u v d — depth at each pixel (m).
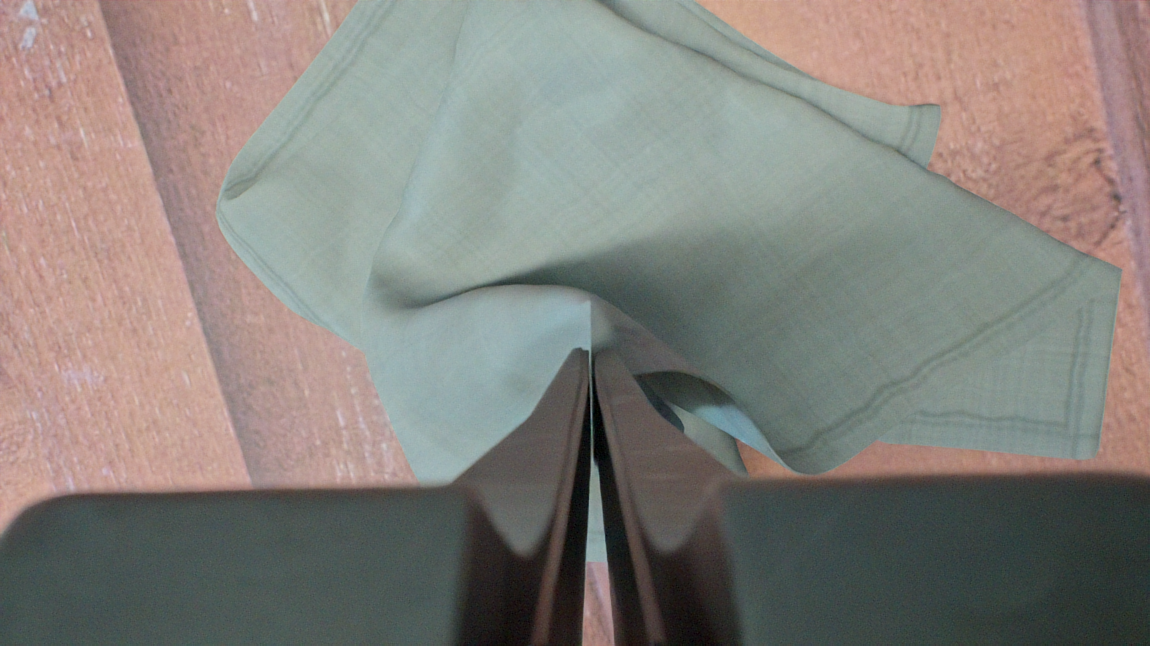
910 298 0.221
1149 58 0.220
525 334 0.168
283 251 0.235
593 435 0.144
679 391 0.196
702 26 0.224
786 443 0.220
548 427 0.107
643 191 0.222
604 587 0.250
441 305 0.201
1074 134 0.223
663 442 0.101
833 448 0.223
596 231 0.229
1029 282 0.215
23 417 0.260
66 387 0.258
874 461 0.239
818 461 0.218
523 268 0.237
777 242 0.219
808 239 0.217
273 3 0.238
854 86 0.227
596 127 0.214
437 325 0.194
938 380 0.226
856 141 0.210
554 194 0.226
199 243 0.248
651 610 0.067
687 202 0.221
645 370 0.145
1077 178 0.225
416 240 0.234
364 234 0.238
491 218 0.231
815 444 0.223
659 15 0.225
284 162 0.231
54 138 0.248
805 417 0.227
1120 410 0.231
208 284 0.250
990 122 0.225
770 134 0.209
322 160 0.232
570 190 0.225
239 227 0.234
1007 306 0.217
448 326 0.190
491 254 0.236
